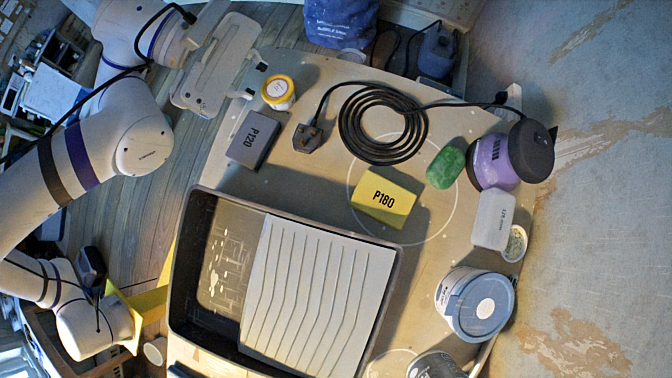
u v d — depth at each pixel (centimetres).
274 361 34.7
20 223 9.1
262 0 137.0
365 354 33.2
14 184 8.0
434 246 41.0
